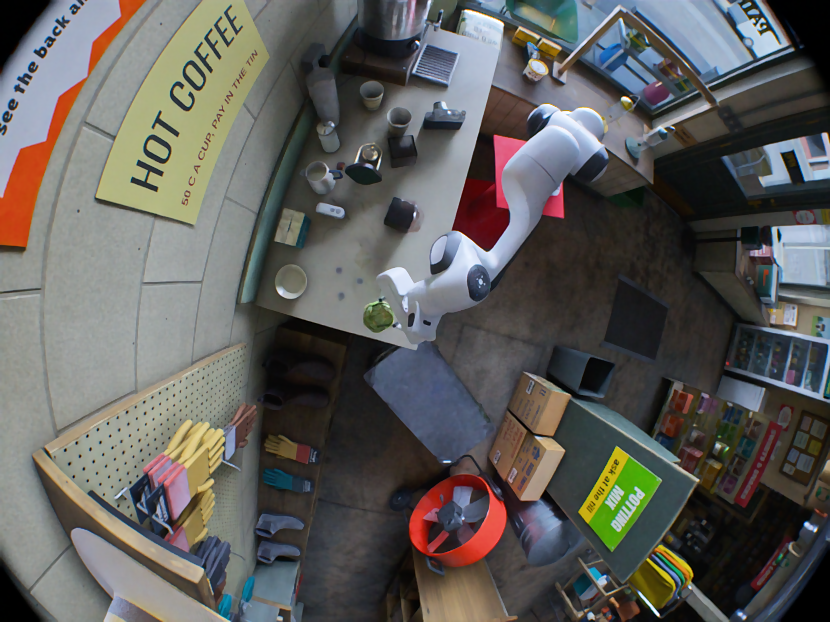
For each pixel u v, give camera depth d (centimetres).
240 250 68.1
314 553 200.9
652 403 222.8
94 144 15.1
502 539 220.9
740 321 240.6
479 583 163.6
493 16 101.1
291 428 126.7
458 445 160.5
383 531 203.6
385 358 149.1
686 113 91.1
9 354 8.4
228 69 31.9
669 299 209.6
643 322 207.0
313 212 84.3
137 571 12.0
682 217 198.7
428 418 155.9
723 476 118.5
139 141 22.4
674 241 203.3
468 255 54.4
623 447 105.4
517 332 192.6
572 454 138.9
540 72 102.6
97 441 22.5
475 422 159.6
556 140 42.4
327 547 201.0
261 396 104.9
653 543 63.8
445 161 86.7
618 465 103.6
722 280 182.3
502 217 180.2
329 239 86.0
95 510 12.5
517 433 175.4
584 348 201.5
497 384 195.8
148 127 22.7
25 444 9.0
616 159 129.1
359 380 184.5
